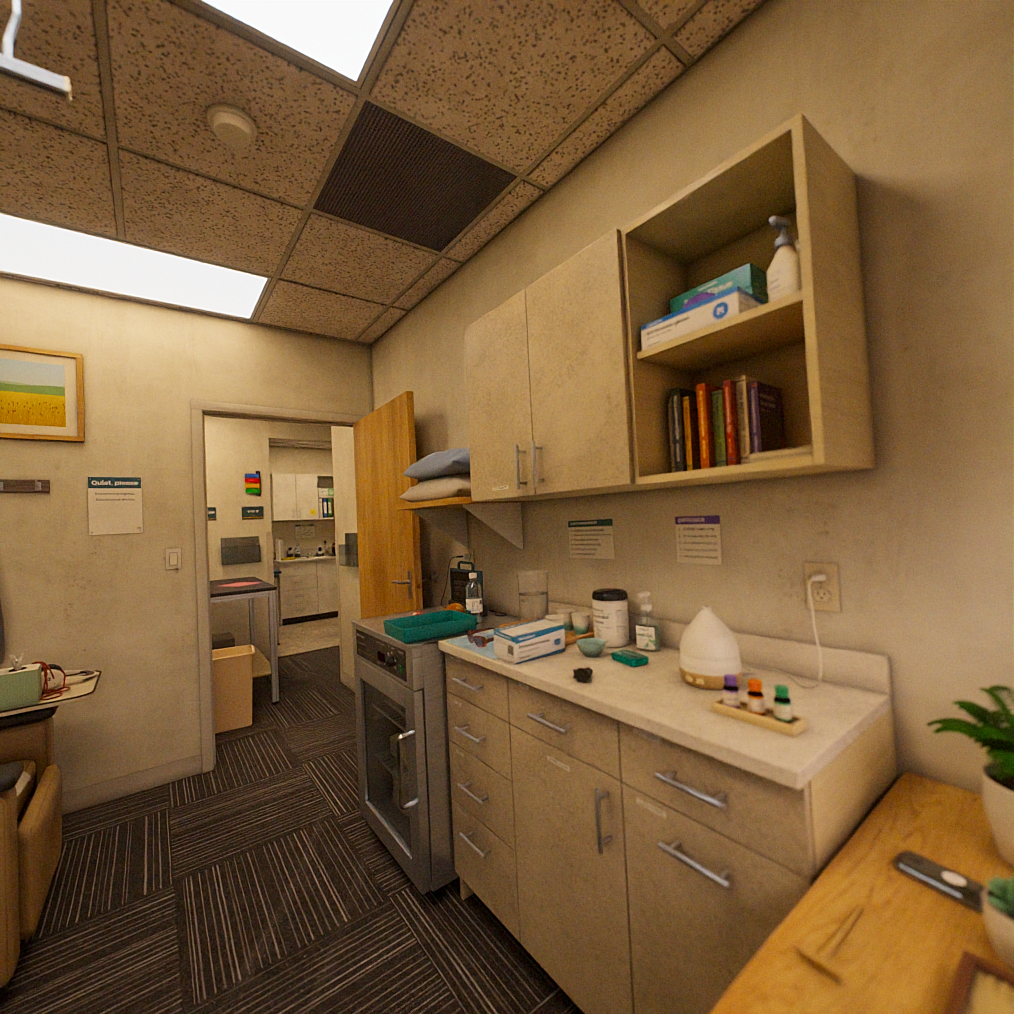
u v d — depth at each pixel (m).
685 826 0.924
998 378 0.885
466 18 1.195
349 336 3.150
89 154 1.560
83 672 2.064
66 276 2.282
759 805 0.809
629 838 1.035
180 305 2.624
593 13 1.198
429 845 1.631
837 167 0.981
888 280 1.012
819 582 1.123
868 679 1.041
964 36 0.910
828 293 0.916
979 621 0.913
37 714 1.860
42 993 1.386
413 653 1.618
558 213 1.808
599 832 1.055
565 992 1.213
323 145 1.569
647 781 0.994
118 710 2.429
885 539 1.027
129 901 1.721
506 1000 1.301
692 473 1.073
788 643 1.170
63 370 2.359
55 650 2.300
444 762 1.668
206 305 2.639
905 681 1.005
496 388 1.632
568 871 1.193
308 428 5.156
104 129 1.470
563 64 1.329
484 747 1.486
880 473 1.031
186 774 2.583
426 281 2.484
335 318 2.869
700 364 1.276
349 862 1.866
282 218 1.926
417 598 2.460
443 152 1.637
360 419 3.101
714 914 0.880
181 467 2.642
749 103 1.233
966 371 0.919
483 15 1.190
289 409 2.984
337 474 4.007
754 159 0.969
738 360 1.257
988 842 0.785
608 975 1.094
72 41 1.205
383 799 2.102
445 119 1.492
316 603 6.785
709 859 0.886
